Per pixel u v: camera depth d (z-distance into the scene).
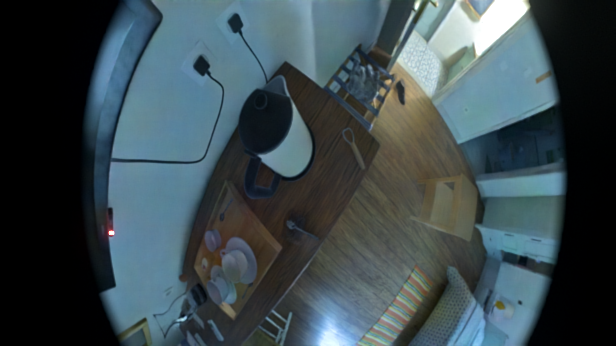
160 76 0.103
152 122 0.123
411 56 1.441
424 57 1.455
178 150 0.236
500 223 0.681
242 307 0.326
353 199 1.248
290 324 1.106
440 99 1.212
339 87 1.329
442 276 1.141
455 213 0.636
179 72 0.147
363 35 0.961
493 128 0.641
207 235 0.344
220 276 0.327
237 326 0.341
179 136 0.223
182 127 0.223
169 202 0.247
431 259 1.174
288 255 0.382
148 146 0.128
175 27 0.082
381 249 1.201
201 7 0.107
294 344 1.069
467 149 1.317
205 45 0.171
